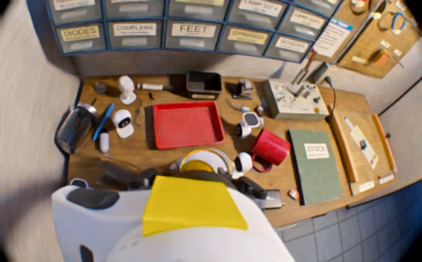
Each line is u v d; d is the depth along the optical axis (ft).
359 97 3.145
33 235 0.965
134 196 0.322
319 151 2.260
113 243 0.241
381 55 2.062
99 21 1.086
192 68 2.399
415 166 3.019
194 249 0.176
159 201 0.248
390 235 5.082
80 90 2.242
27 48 0.971
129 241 0.205
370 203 5.565
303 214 1.924
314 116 2.433
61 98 1.697
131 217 0.244
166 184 0.312
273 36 1.411
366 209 5.421
